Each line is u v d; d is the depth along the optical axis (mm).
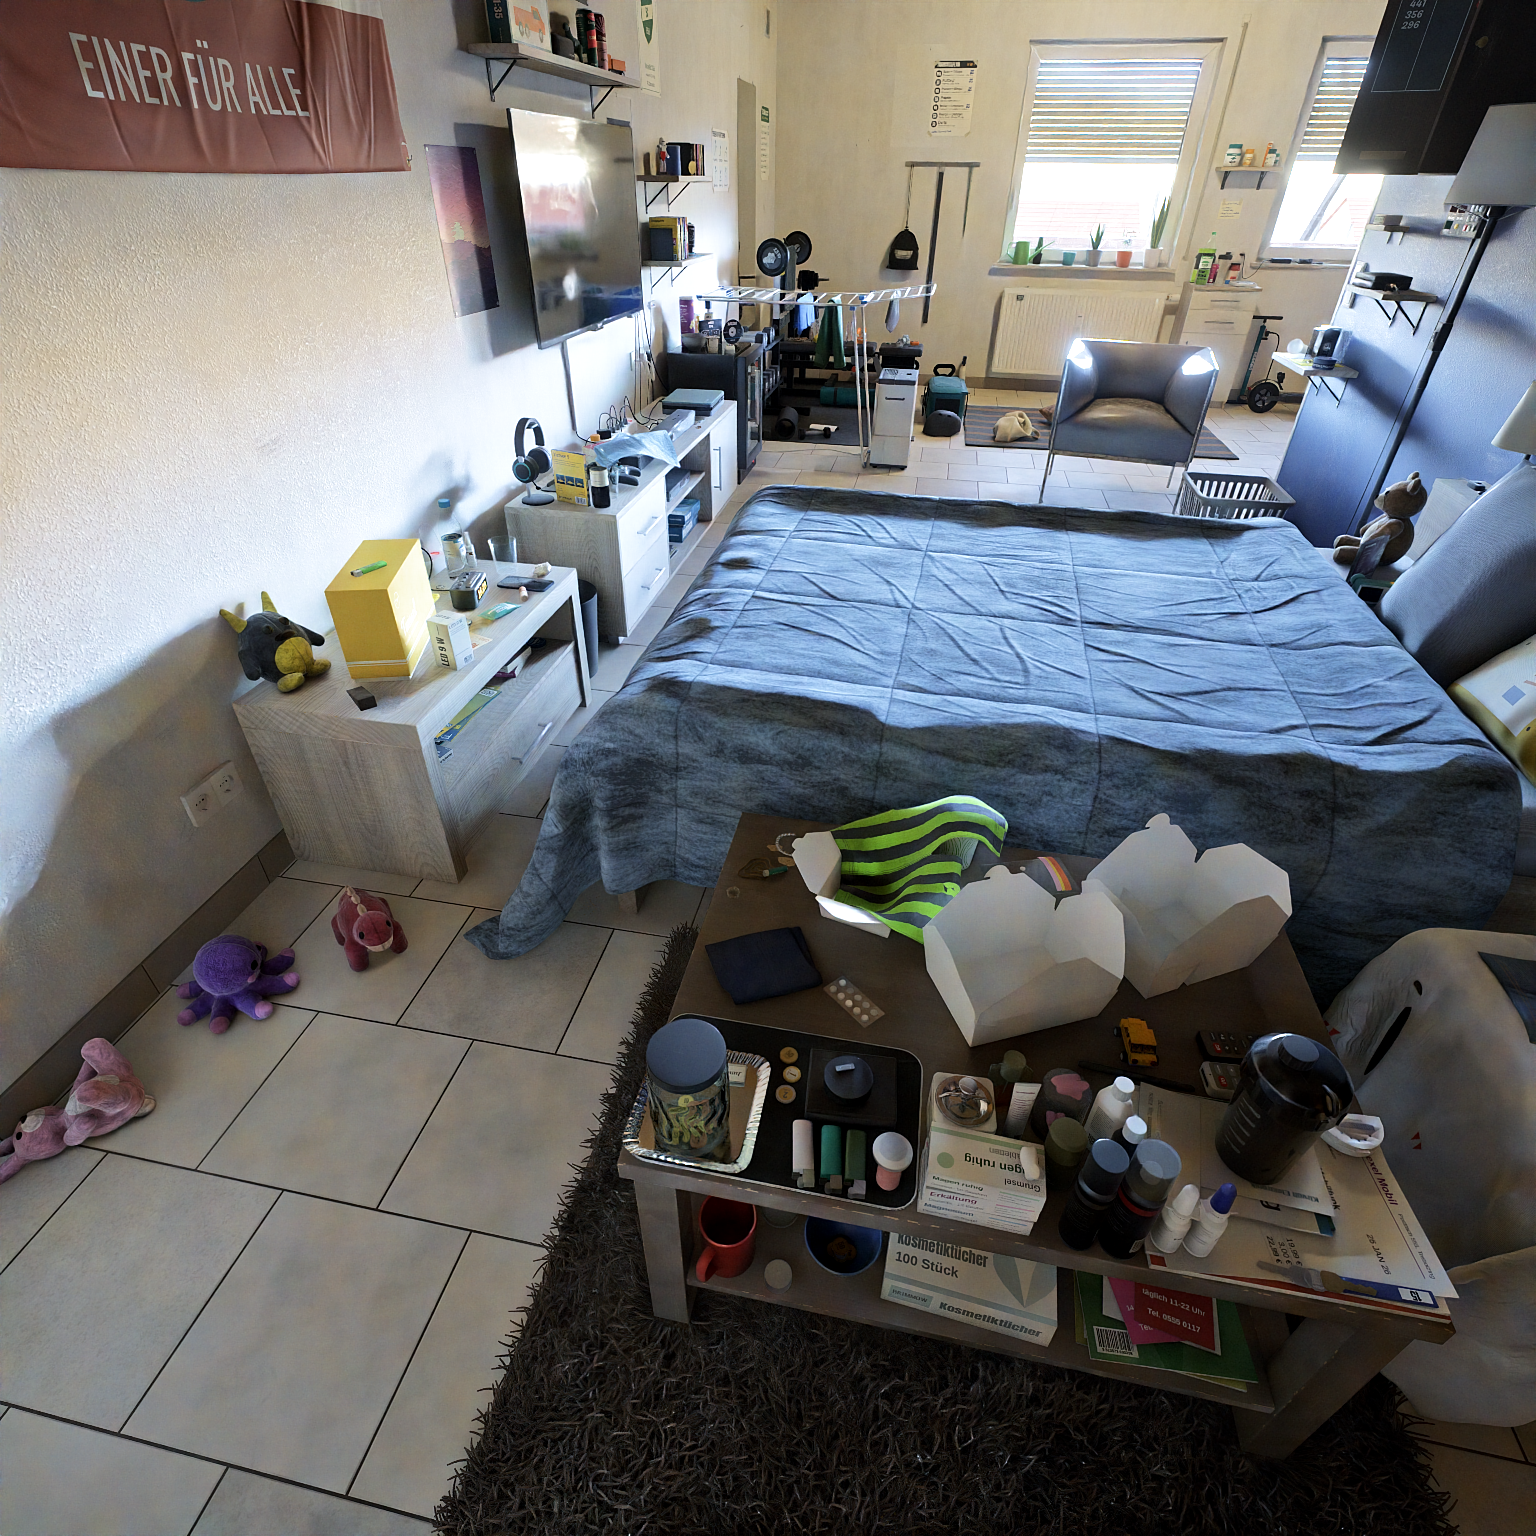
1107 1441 1135
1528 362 2341
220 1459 1122
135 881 1671
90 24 1381
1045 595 2100
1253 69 5610
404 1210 1392
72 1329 1245
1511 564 1726
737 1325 1252
